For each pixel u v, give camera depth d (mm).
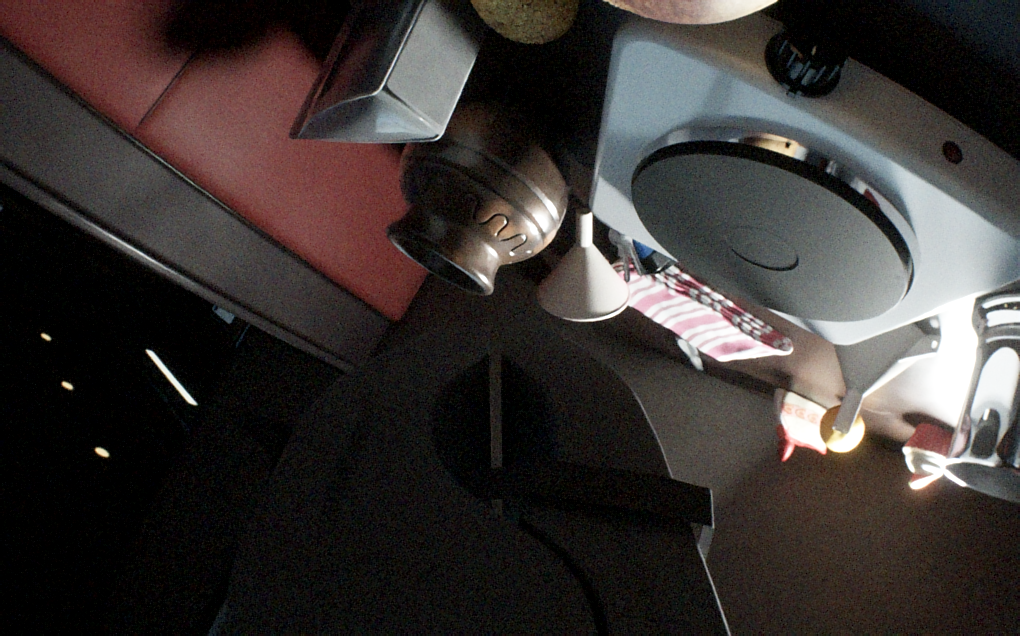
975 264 237
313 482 79
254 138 831
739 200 297
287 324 1054
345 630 56
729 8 151
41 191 614
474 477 85
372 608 59
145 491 3740
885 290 288
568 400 101
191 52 698
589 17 323
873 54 230
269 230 929
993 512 669
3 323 4547
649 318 840
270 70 808
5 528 2184
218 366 8167
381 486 79
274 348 1437
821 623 720
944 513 706
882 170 227
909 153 212
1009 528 646
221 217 867
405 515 73
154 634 1205
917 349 426
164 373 6525
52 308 5538
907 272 263
